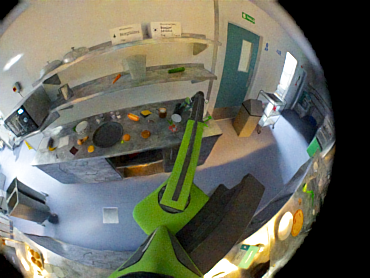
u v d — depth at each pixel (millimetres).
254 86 1576
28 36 370
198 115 588
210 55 918
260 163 1506
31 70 670
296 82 1208
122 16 585
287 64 1357
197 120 564
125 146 1051
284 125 1897
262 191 248
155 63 980
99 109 1291
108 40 739
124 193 1615
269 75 1315
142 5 522
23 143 2812
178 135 1059
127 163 1363
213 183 1522
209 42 608
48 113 947
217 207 428
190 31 729
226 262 318
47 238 841
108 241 1133
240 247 360
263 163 1486
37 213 983
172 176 429
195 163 449
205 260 166
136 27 548
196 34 736
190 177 415
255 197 246
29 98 654
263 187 255
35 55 577
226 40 982
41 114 835
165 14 602
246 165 1567
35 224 1113
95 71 941
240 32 867
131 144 1057
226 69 1420
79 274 309
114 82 917
